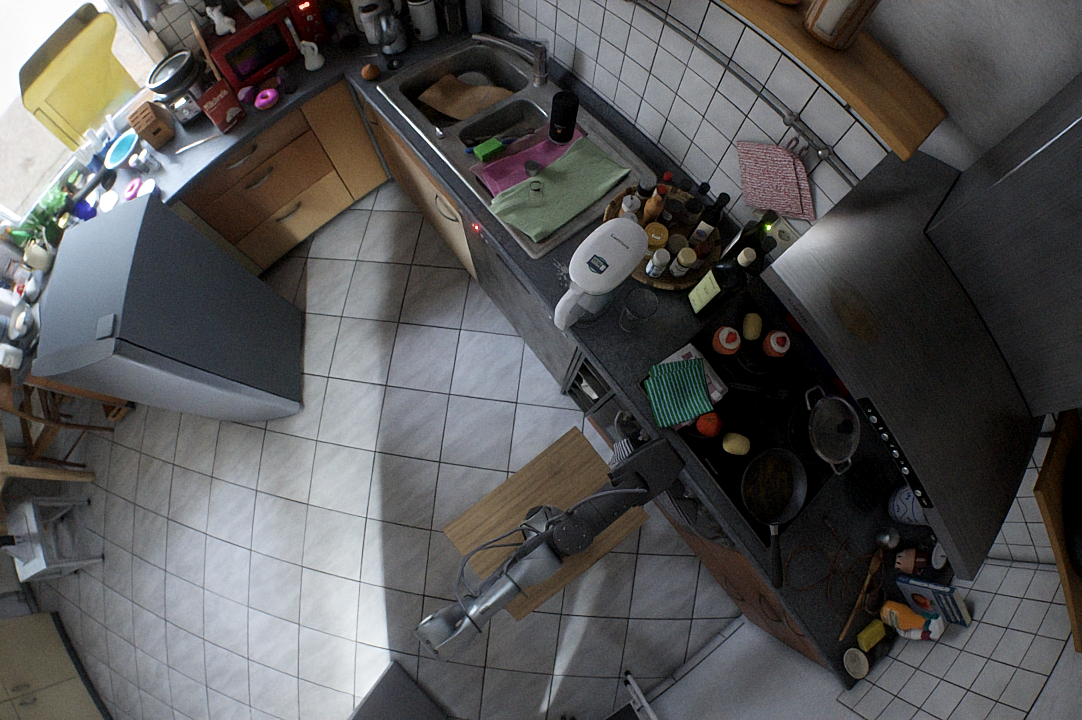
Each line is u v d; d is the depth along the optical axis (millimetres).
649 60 980
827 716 868
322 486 1811
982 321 449
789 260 496
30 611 1353
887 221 487
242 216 1570
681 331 1123
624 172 1216
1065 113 208
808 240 506
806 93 690
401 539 1775
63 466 1713
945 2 331
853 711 808
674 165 1199
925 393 449
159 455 1789
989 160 393
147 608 1577
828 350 494
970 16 311
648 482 731
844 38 427
